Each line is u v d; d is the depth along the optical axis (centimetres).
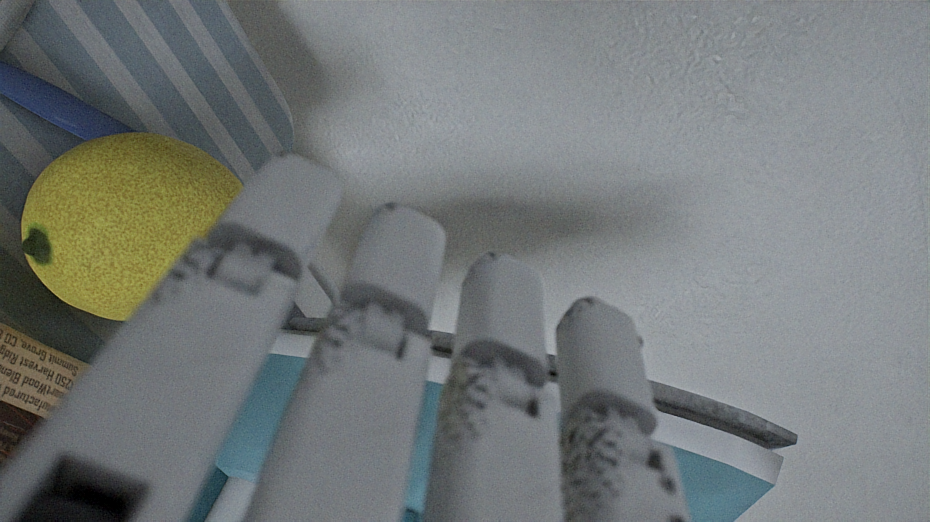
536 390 10.3
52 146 29.3
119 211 24.9
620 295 59.3
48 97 28.5
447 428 9.4
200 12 37.2
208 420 7.0
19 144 28.0
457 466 8.4
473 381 9.6
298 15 47.3
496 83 47.3
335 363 8.5
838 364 58.9
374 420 8.1
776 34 40.4
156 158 26.5
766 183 47.8
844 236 49.3
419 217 12.5
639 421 11.3
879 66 40.3
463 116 50.0
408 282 10.7
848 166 45.3
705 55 42.3
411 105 50.4
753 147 46.0
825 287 53.1
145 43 33.8
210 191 27.4
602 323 12.6
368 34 47.0
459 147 52.1
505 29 44.3
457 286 63.7
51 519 5.8
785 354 59.6
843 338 56.5
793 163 46.2
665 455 10.3
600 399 11.1
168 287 8.2
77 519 5.9
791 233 50.3
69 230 24.6
